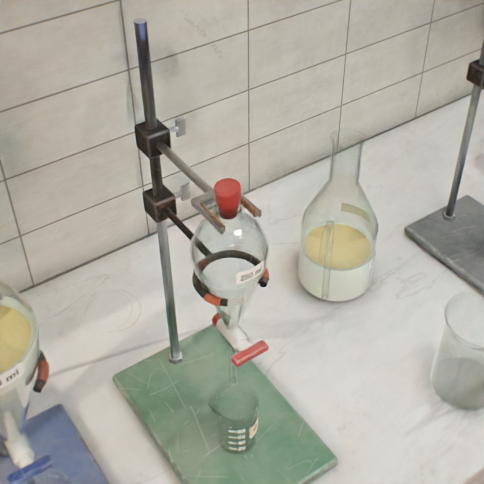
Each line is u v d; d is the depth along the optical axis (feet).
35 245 3.594
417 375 3.289
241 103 3.875
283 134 4.191
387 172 4.402
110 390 3.243
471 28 4.670
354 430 3.081
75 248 3.753
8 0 2.870
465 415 3.131
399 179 4.350
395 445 3.026
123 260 3.857
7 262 3.552
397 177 4.365
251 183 4.259
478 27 4.706
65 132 3.345
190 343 3.364
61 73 3.173
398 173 4.394
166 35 3.377
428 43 4.502
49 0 2.966
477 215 4.015
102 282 3.738
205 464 2.907
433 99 4.845
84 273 3.788
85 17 3.096
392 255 3.867
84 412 3.159
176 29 3.391
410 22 4.302
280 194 4.255
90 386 3.260
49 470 2.893
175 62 3.488
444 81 4.808
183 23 3.396
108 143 3.517
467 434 3.062
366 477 2.920
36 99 3.171
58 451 2.955
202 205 2.243
